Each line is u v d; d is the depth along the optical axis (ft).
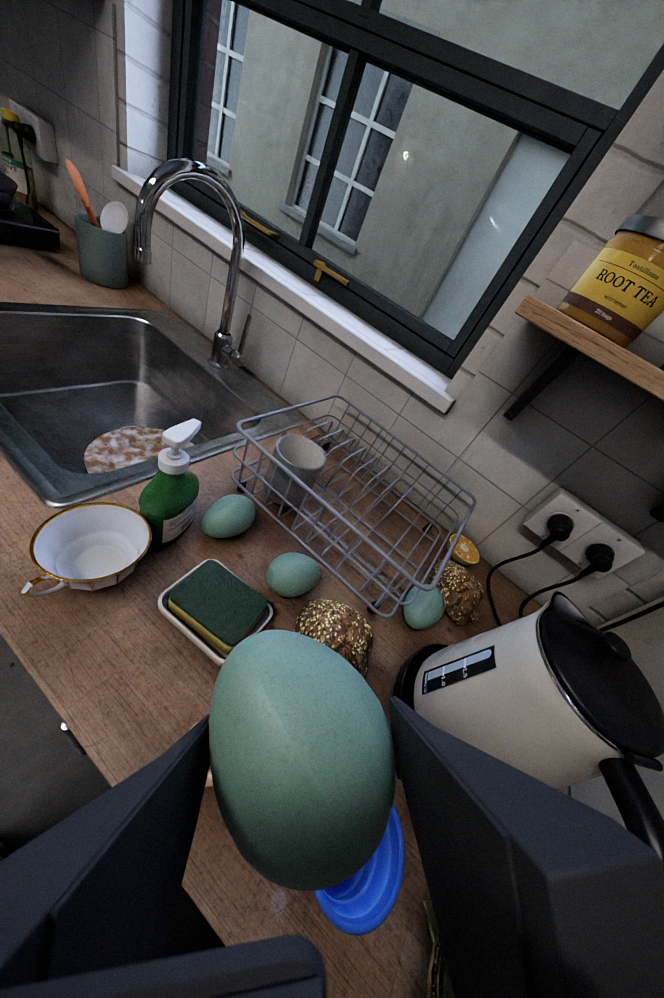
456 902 0.230
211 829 0.867
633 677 0.906
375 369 2.123
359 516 2.014
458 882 0.228
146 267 2.925
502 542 2.112
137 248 1.649
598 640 0.964
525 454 1.835
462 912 0.222
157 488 1.184
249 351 2.650
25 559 1.124
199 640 1.118
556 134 1.552
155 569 1.281
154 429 2.490
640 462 1.574
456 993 0.229
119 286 2.795
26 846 0.188
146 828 0.224
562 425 1.687
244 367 2.755
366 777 0.298
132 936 0.205
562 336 1.072
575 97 1.483
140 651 1.075
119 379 2.783
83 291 2.540
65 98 2.666
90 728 0.905
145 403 2.741
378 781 0.307
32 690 2.953
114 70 2.320
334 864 0.277
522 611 1.933
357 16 1.778
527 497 1.919
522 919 0.170
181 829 0.275
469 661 1.090
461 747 0.271
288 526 1.719
